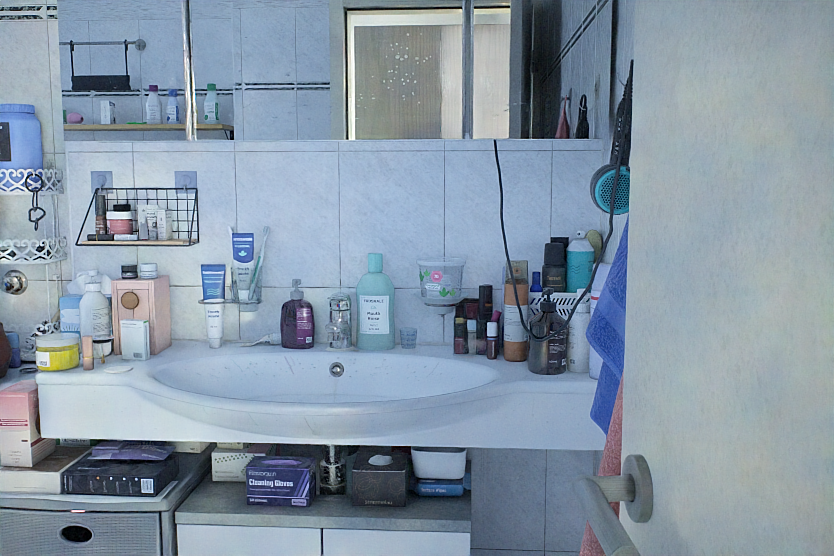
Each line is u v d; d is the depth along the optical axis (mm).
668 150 564
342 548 1634
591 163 1855
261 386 1803
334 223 1914
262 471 1668
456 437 1604
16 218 2060
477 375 1697
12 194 1929
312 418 1476
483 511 1975
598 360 1582
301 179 1907
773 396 414
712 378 491
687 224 530
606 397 1256
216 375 1778
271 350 1866
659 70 581
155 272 1835
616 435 922
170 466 1691
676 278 550
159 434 1648
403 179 1890
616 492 615
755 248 433
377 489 1666
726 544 472
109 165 1935
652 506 601
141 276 1829
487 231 1891
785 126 400
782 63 403
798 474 390
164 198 1936
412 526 1614
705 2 498
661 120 578
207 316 1883
